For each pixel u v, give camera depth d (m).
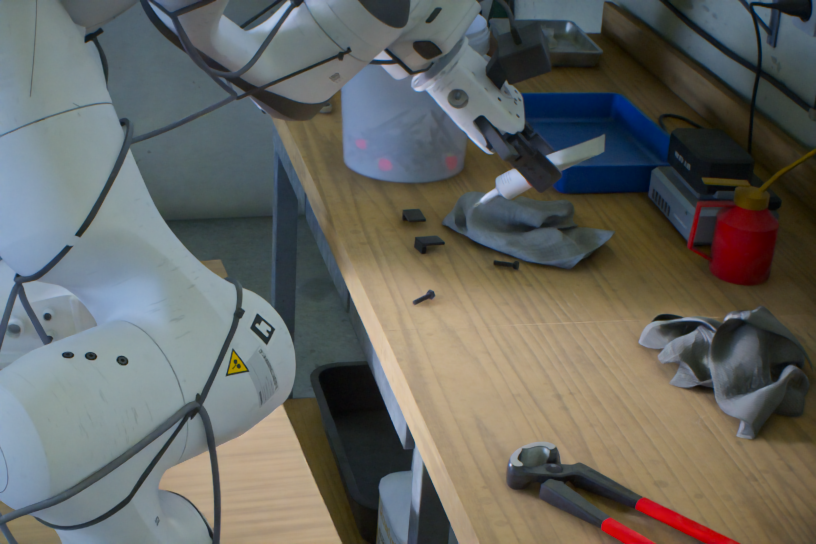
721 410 1.443
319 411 2.811
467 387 1.471
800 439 1.398
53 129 0.951
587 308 1.630
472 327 1.583
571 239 1.743
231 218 4.036
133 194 0.983
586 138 2.105
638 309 1.632
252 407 1.034
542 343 1.555
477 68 1.453
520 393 1.463
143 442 0.964
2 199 0.967
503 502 1.297
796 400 1.431
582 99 2.157
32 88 0.947
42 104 0.949
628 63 2.456
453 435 1.392
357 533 2.472
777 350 1.474
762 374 1.453
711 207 1.768
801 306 1.653
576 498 1.270
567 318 1.607
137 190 0.989
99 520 0.989
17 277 1.026
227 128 3.900
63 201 0.956
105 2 1.012
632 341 1.565
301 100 1.379
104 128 0.973
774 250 1.694
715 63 2.230
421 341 1.553
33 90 0.947
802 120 1.971
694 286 1.688
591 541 1.248
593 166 1.892
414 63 1.424
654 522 1.274
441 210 1.861
